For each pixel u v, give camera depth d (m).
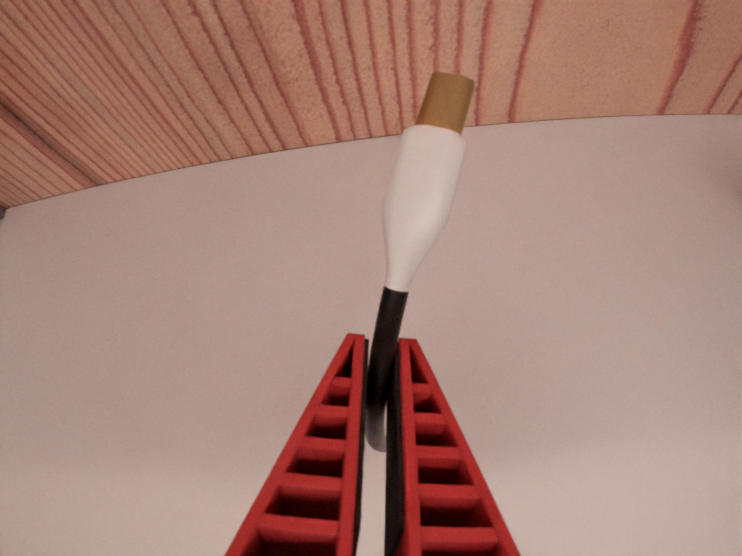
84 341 0.490
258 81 0.426
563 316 0.426
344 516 0.066
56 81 0.383
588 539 0.356
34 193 0.562
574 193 0.466
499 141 0.499
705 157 0.459
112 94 0.415
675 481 0.359
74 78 0.385
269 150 0.534
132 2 0.318
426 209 0.089
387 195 0.092
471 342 0.431
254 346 0.460
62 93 0.400
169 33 0.356
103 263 0.522
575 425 0.392
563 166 0.479
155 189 0.546
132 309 0.494
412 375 0.104
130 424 0.450
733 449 0.357
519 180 0.480
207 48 0.379
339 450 0.078
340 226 0.491
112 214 0.544
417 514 0.068
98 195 0.559
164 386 0.459
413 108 0.479
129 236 0.528
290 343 0.456
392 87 0.447
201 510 0.411
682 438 0.371
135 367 0.471
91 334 0.492
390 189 0.092
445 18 0.366
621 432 0.383
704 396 0.379
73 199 0.565
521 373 0.415
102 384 0.469
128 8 0.323
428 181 0.090
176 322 0.481
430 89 0.095
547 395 0.405
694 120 0.476
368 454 0.410
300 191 0.513
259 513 0.065
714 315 0.402
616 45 0.388
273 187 0.520
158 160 0.531
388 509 0.083
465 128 0.511
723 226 0.430
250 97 0.446
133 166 0.536
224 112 0.464
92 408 0.462
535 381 0.411
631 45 0.386
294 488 0.071
